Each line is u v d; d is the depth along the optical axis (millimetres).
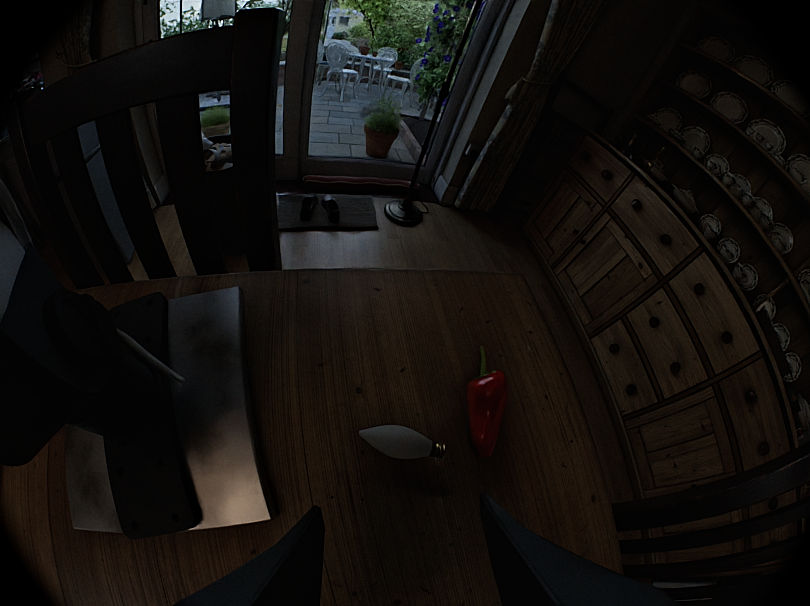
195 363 165
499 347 274
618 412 1154
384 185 1645
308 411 191
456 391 234
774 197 383
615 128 1266
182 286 210
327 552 137
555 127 1336
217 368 170
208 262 309
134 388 105
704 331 710
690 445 713
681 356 823
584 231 1341
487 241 1700
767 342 403
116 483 89
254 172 227
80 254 207
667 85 675
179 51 103
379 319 253
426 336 257
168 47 94
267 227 282
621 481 991
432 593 133
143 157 859
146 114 745
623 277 1139
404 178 1813
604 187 1148
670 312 881
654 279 954
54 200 129
